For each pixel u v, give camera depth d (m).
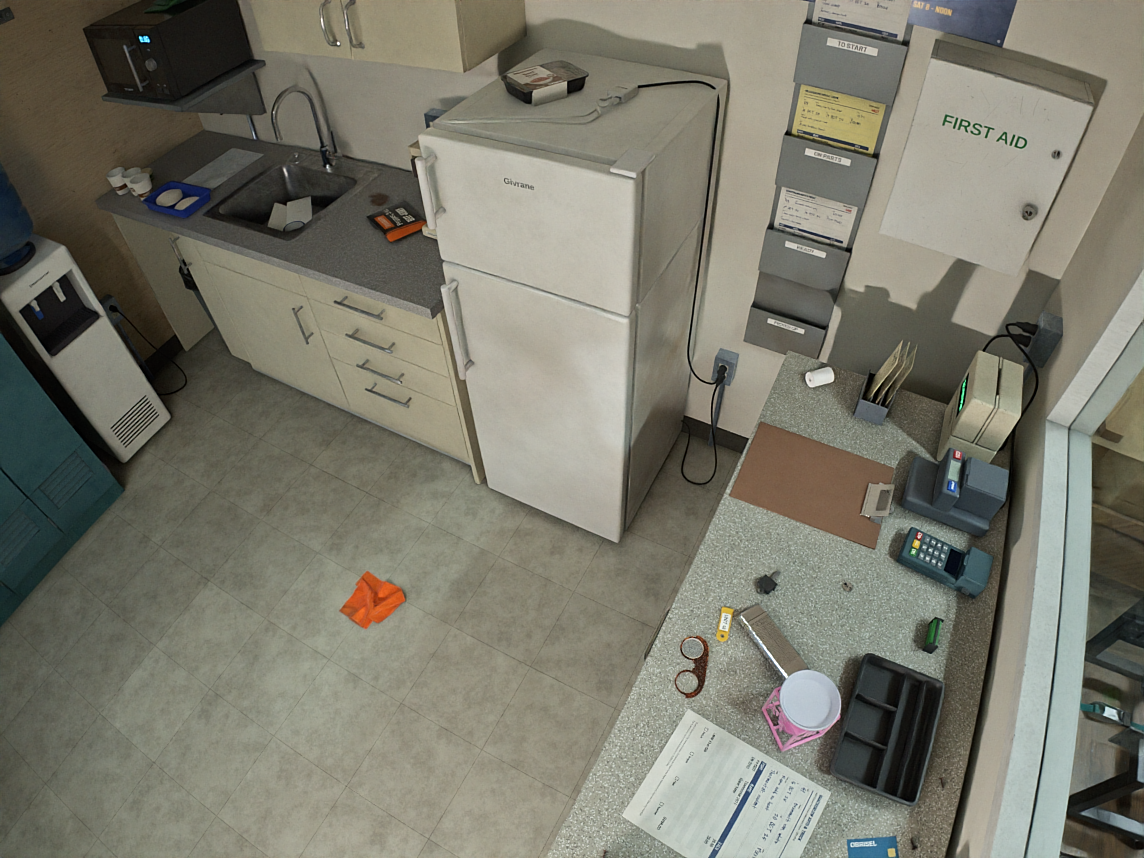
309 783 1.915
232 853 1.768
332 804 1.877
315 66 2.279
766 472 1.469
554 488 2.334
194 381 3.042
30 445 2.143
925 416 1.565
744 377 2.409
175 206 2.350
